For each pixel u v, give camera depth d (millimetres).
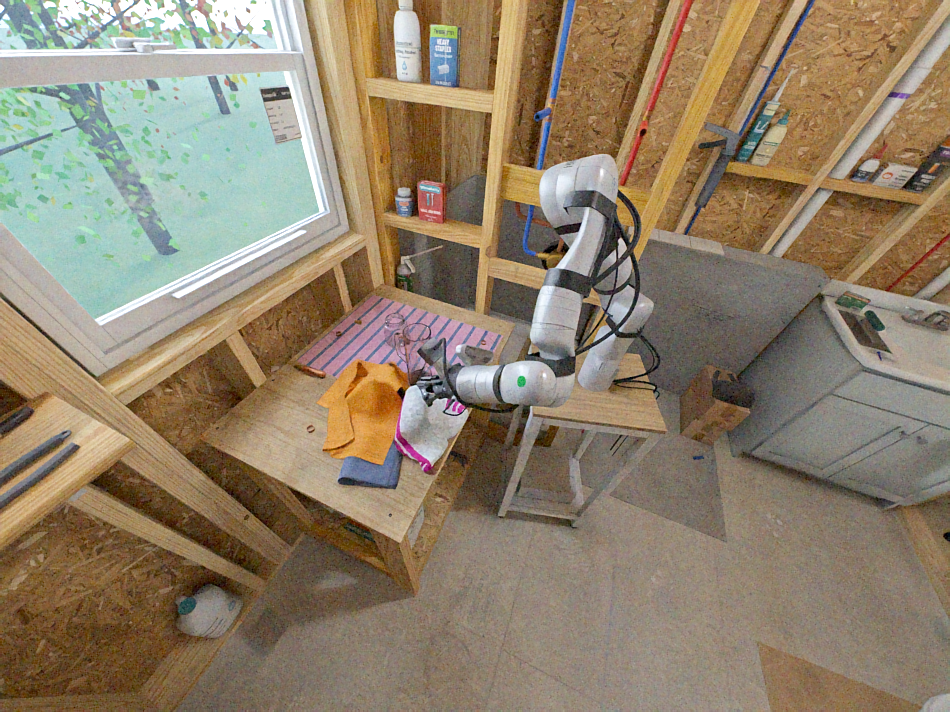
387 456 806
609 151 1651
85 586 809
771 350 1837
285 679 1121
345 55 854
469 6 1409
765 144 1369
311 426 857
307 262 1009
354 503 728
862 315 1477
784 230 1511
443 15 1169
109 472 780
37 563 705
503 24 712
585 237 466
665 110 1472
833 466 1605
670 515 1601
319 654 1172
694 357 1954
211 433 827
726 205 1606
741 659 1232
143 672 1047
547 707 1113
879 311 1512
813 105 1290
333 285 1129
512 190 954
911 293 1540
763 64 1219
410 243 1446
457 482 1456
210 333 763
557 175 487
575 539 1502
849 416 1422
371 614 1263
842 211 1454
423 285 1706
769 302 1607
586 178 459
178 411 888
